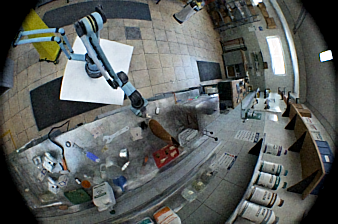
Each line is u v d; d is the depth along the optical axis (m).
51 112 0.755
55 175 0.310
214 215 0.337
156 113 0.787
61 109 0.861
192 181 0.499
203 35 2.544
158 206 0.363
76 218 0.243
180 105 0.783
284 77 1.873
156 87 1.760
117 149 0.630
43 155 0.271
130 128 0.684
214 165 0.586
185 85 2.179
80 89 0.491
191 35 2.213
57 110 0.820
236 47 3.030
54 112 0.788
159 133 0.750
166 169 0.819
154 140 0.810
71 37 0.760
